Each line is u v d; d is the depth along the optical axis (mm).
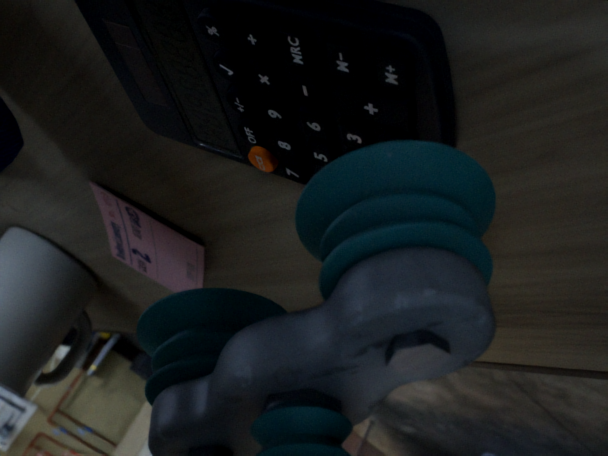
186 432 110
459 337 90
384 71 124
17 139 231
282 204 218
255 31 133
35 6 191
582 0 104
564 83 119
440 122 132
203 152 216
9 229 451
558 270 169
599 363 200
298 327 97
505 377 2723
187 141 195
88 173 290
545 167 140
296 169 171
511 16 113
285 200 215
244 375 97
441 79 125
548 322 194
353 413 106
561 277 171
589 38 109
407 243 90
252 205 231
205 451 113
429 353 88
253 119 165
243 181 219
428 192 97
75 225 377
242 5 132
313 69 137
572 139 129
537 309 191
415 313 85
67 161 291
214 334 119
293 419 96
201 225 273
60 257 438
